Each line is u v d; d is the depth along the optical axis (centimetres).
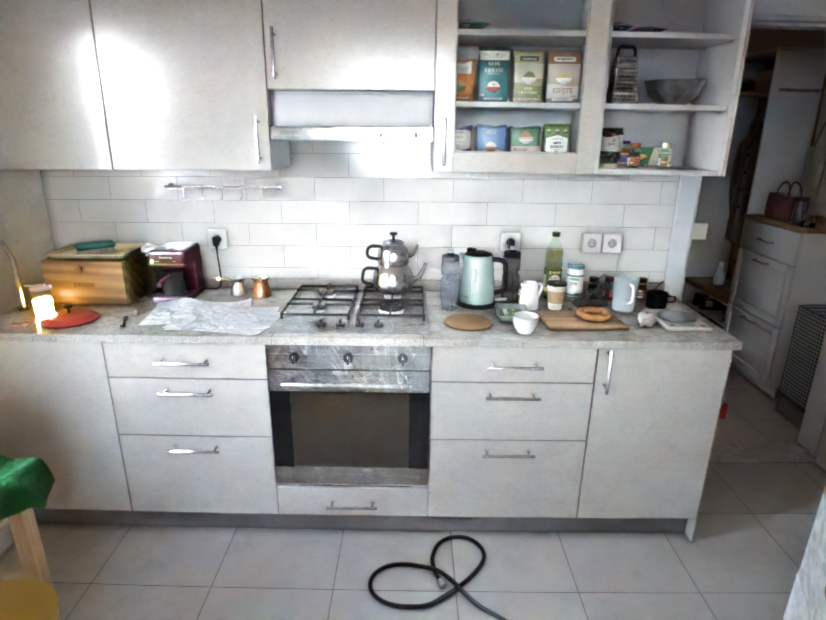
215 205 242.1
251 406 207.6
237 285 241.1
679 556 218.5
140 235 246.6
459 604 195.9
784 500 251.8
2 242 209.5
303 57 193.4
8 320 209.3
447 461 214.2
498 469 215.1
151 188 240.0
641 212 241.2
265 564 213.0
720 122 204.4
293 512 222.5
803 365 311.8
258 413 208.5
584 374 202.1
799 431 310.4
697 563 214.9
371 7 188.3
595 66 193.4
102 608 191.9
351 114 202.1
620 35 193.0
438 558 217.1
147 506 222.4
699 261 449.0
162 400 207.2
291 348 199.4
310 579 206.2
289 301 225.9
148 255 224.9
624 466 214.2
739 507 247.2
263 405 207.4
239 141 202.6
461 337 196.8
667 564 214.4
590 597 199.1
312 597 198.2
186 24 190.4
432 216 242.7
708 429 208.8
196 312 219.9
